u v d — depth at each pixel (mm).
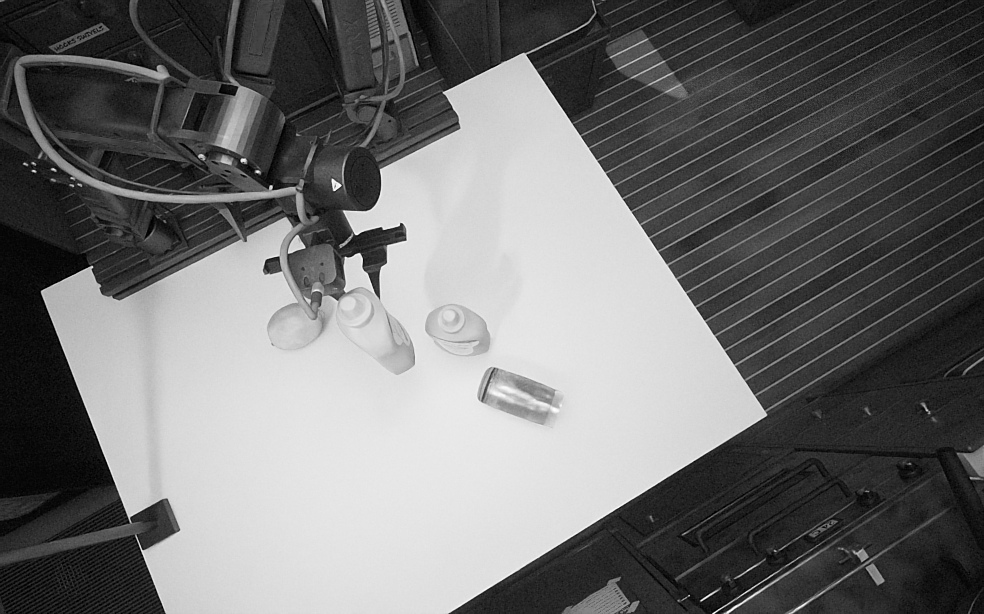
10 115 444
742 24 2033
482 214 926
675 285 898
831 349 1749
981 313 1603
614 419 848
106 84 439
